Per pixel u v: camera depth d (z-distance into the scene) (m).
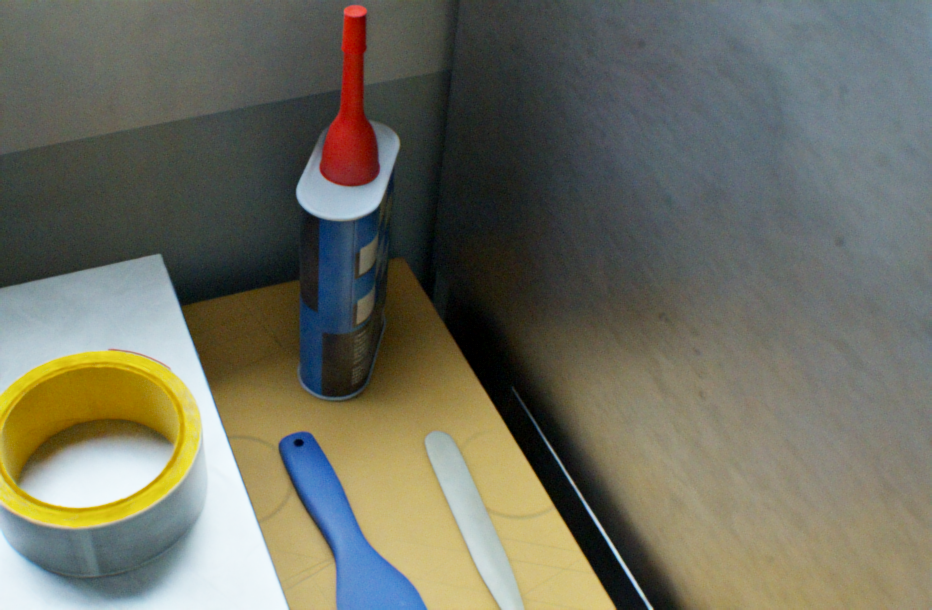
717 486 0.518
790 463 0.457
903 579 0.400
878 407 0.396
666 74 0.486
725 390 0.495
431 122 0.782
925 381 0.370
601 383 0.614
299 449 0.678
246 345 0.763
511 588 0.607
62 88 0.670
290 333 0.771
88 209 0.741
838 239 0.399
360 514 0.654
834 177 0.394
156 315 0.575
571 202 0.602
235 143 0.741
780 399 0.455
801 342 0.434
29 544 0.449
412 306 0.788
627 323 0.571
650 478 0.582
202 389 0.535
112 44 0.660
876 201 0.375
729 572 0.522
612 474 0.625
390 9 0.704
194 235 0.787
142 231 0.769
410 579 0.619
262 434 0.702
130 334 0.565
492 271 0.733
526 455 0.744
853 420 0.412
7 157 0.692
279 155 0.760
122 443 0.510
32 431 0.500
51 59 0.654
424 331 0.769
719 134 0.457
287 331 0.772
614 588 0.653
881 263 0.379
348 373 0.706
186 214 0.771
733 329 0.479
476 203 0.733
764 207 0.439
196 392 0.534
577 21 0.551
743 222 0.455
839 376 0.415
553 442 0.696
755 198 0.443
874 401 0.398
